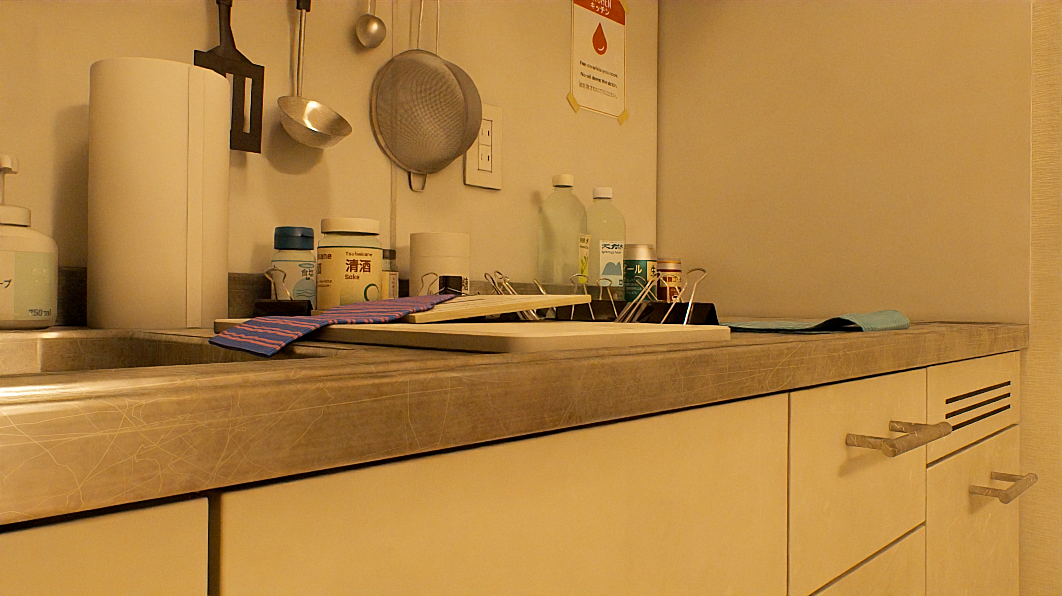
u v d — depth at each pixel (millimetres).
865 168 1188
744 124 1327
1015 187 1052
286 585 257
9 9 696
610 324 536
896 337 659
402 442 279
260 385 241
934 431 627
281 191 890
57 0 724
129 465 212
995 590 946
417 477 296
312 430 252
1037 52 1042
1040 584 1033
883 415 663
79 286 723
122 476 210
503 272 1151
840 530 596
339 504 271
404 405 279
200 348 540
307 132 832
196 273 672
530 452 342
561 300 577
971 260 1088
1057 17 1026
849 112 1206
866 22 1190
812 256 1244
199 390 227
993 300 1069
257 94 827
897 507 689
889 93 1165
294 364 315
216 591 243
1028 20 1044
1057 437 1022
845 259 1208
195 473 225
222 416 230
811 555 557
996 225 1067
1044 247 1034
